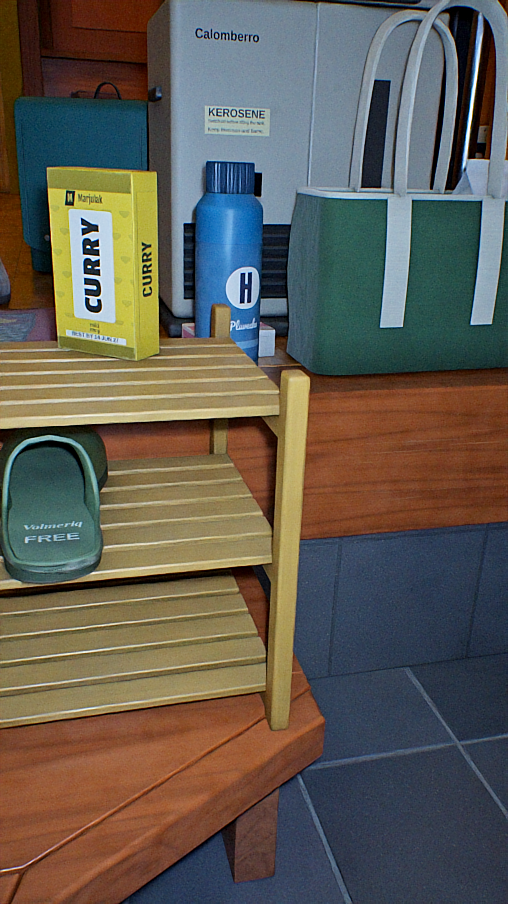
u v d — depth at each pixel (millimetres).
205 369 632
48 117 1421
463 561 994
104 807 550
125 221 608
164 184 1049
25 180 1465
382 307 860
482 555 998
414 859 754
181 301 1046
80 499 641
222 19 933
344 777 849
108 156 1434
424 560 977
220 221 783
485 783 851
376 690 988
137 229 612
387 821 796
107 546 599
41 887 490
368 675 1016
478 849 768
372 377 895
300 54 969
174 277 1036
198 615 732
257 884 723
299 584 943
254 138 992
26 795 558
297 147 1010
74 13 3651
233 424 816
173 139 972
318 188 927
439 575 992
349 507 891
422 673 1024
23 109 1421
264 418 591
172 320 1050
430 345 900
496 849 769
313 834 777
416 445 882
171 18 924
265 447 836
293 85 981
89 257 635
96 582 779
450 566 991
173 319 1056
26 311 1146
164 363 646
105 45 3734
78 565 538
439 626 1024
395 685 999
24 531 583
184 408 535
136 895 708
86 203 620
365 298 853
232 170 775
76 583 776
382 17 978
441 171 962
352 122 1016
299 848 761
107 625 711
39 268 1533
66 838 525
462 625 1033
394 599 989
